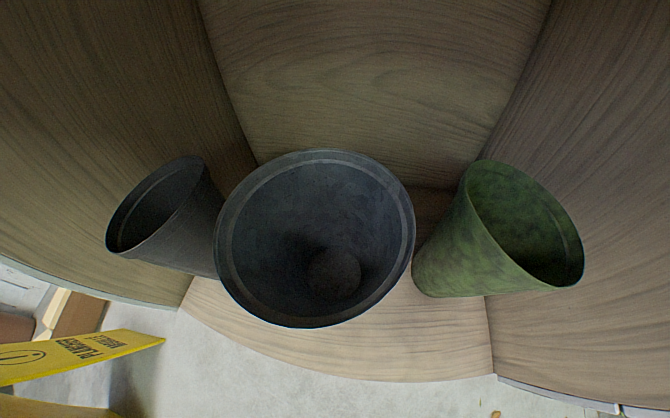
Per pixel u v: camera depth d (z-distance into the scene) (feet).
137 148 0.584
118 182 0.491
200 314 0.856
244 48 0.929
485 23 0.581
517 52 0.628
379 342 0.843
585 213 0.372
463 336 0.797
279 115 1.424
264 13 0.731
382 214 0.683
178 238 0.468
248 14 0.725
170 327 0.905
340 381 0.841
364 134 1.474
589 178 0.360
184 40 0.652
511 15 0.479
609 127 0.245
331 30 0.829
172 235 0.440
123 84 0.401
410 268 1.214
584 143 0.376
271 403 0.667
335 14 0.742
